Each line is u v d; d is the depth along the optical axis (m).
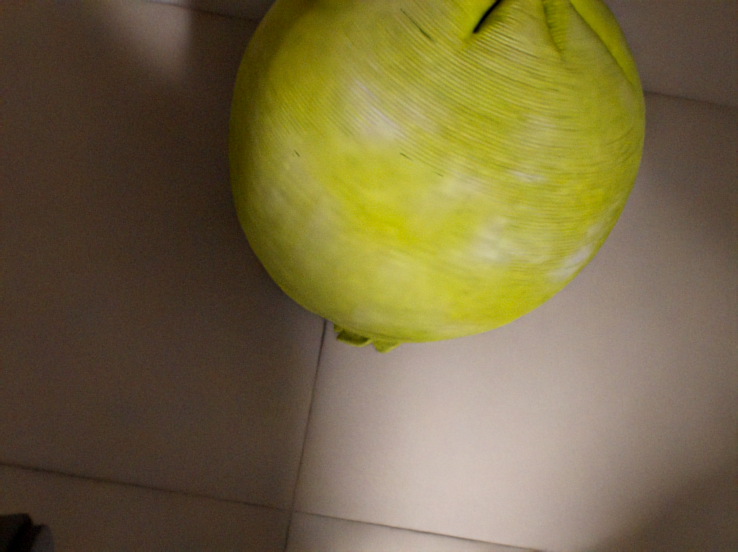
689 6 0.418
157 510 0.417
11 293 0.412
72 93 0.410
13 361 0.413
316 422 0.418
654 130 0.419
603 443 0.423
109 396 0.415
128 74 0.410
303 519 0.420
